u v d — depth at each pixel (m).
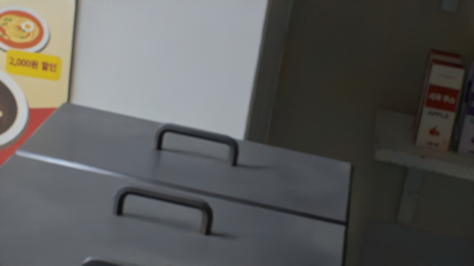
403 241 2.116
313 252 1.123
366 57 2.049
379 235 2.118
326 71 2.062
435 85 1.872
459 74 1.866
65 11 1.458
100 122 1.365
